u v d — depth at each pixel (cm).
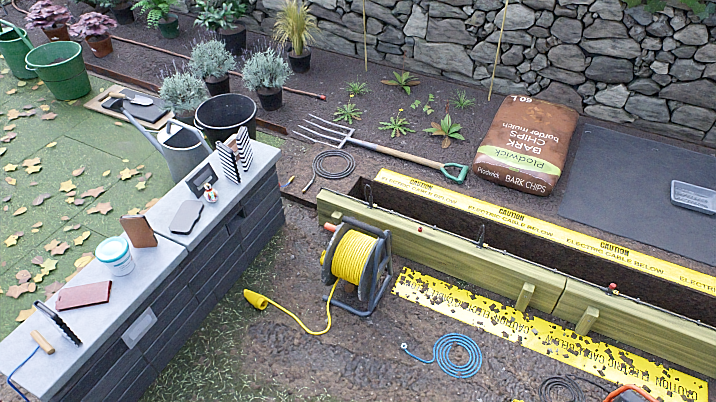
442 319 191.6
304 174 246.0
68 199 240.1
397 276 206.4
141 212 233.3
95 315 143.1
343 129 281.5
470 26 294.2
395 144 271.3
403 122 283.5
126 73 326.5
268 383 173.8
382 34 321.5
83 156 265.0
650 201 237.4
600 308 176.9
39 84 315.6
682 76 253.2
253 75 279.4
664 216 230.2
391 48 325.1
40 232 226.0
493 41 290.2
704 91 253.3
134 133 279.3
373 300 188.4
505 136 251.1
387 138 275.1
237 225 192.1
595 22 259.2
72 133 278.8
